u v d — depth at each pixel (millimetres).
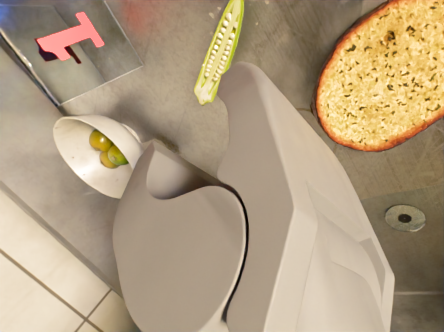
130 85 309
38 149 345
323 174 105
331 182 109
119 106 334
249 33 231
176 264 79
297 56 228
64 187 355
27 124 343
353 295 79
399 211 531
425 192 489
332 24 206
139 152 325
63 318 332
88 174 365
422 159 240
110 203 394
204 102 271
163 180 128
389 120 211
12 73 345
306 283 68
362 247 119
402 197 511
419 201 503
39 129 351
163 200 100
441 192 478
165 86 293
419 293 636
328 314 67
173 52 266
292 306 62
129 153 306
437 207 498
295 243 64
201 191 89
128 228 105
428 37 174
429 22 169
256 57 240
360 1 192
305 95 244
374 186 272
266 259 62
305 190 77
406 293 651
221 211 79
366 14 189
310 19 209
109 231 383
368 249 118
